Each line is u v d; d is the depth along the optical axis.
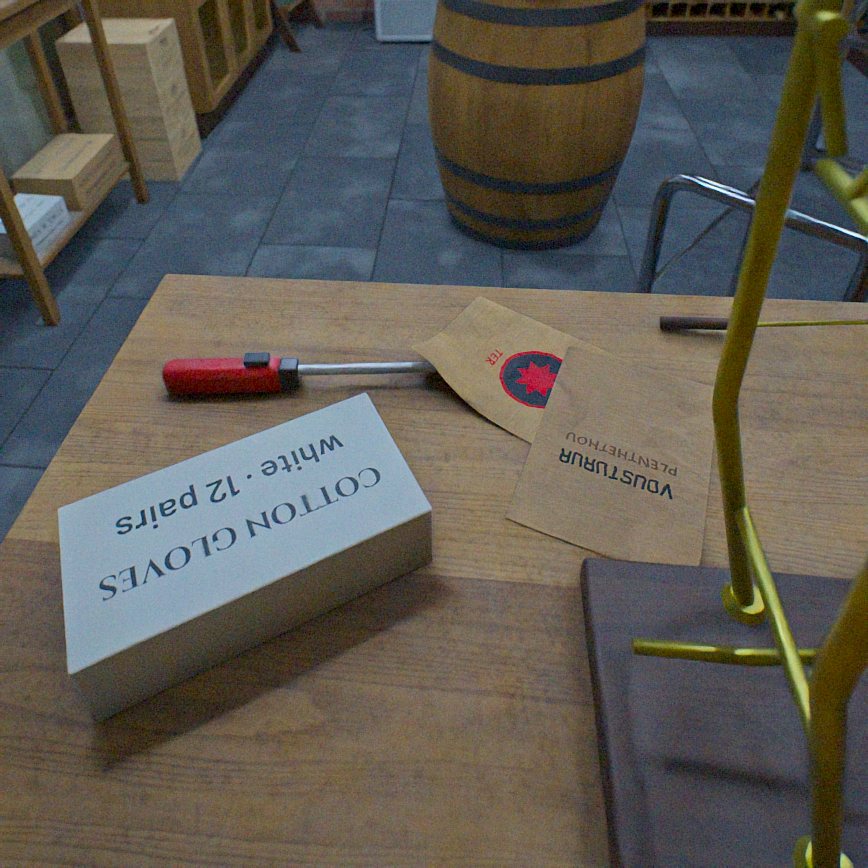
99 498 0.462
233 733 0.400
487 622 0.446
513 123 1.955
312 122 3.111
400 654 0.432
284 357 0.648
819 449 0.545
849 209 0.224
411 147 2.884
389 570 0.461
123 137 2.432
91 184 2.273
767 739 0.369
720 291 1.628
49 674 0.429
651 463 0.538
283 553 0.425
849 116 2.982
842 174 0.236
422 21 3.803
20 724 0.407
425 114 3.140
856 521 0.494
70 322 2.055
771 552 0.478
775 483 0.521
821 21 0.223
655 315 0.678
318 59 3.747
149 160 2.675
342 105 3.250
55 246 2.069
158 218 2.505
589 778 0.377
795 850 0.331
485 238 2.289
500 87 1.922
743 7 3.761
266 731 0.400
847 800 0.347
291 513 0.448
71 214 2.212
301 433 0.500
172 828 0.365
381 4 3.774
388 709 0.407
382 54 3.776
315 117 3.152
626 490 0.519
